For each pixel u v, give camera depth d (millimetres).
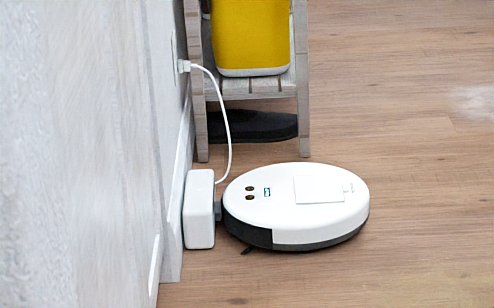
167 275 2109
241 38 2553
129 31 1744
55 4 1120
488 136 2695
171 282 2115
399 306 1988
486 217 2295
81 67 1262
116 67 1515
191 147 2650
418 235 2237
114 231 1461
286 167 2404
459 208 2340
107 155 1432
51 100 1038
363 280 2082
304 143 2615
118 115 1512
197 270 2153
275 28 2545
